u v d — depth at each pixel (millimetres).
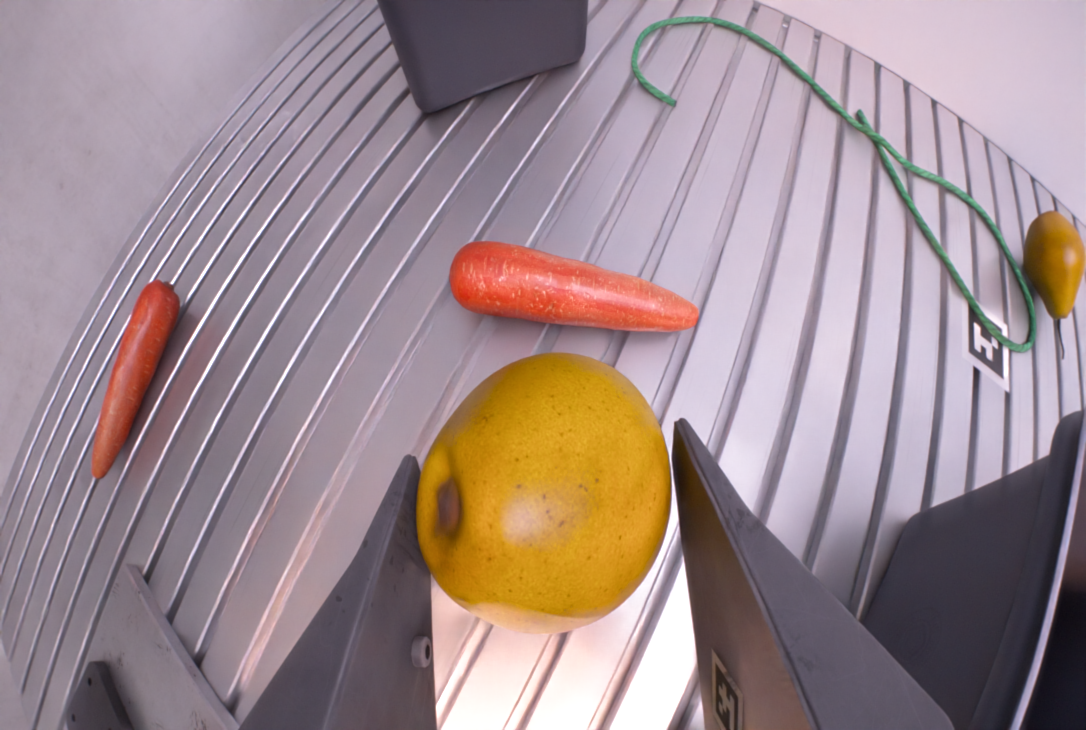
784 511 217
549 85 346
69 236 510
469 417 84
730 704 69
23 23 304
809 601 56
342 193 325
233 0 632
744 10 378
